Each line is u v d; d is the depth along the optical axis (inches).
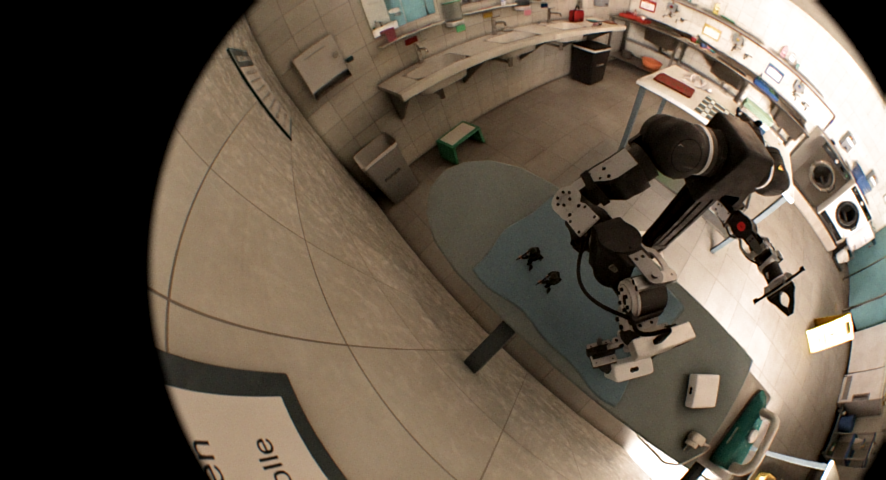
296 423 2.54
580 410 46.78
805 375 42.32
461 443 8.32
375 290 14.98
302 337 5.05
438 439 7.36
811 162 48.53
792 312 12.51
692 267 58.32
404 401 7.86
